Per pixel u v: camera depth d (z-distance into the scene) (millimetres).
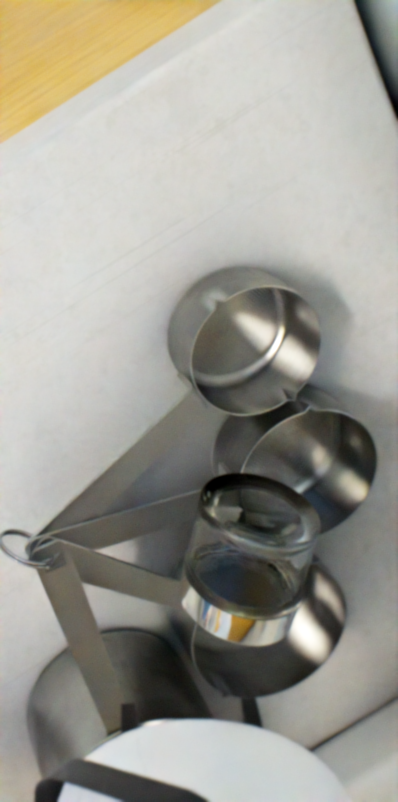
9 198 339
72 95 439
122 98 336
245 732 231
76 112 345
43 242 348
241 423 381
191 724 234
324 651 416
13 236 344
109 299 363
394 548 444
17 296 353
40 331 361
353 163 366
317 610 427
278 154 358
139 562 413
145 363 377
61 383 371
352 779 456
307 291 383
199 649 431
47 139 337
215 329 378
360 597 451
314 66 348
